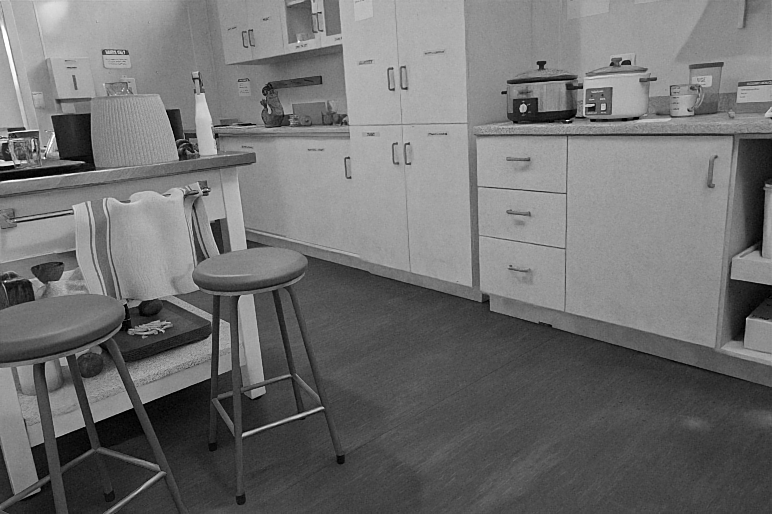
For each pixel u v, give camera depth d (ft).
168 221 5.615
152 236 5.575
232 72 16.996
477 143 8.543
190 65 17.197
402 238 10.550
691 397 6.459
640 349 7.627
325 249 12.678
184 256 5.738
